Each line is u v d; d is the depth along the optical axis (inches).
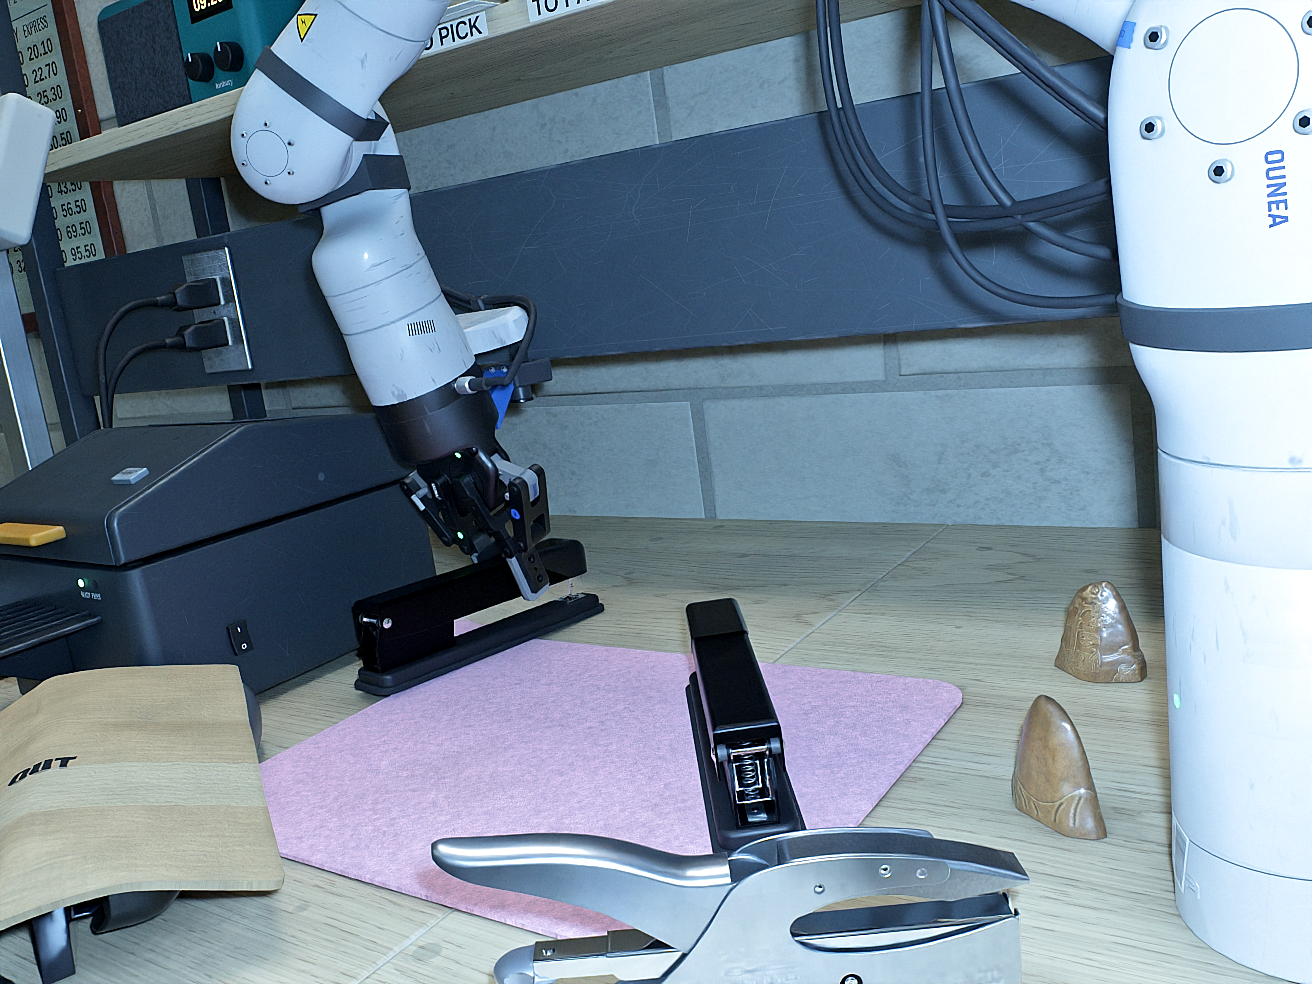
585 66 37.77
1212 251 13.09
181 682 25.92
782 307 29.26
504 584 31.34
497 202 33.57
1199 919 15.43
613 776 22.67
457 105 42.39
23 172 36.98
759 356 41.48
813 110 38.16
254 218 55.06
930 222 19.09
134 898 18.67
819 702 24.89
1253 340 12.83
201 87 44.03
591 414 46.46
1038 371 36.15
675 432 44.39
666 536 41.83
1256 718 13.93
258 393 56.19
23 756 21.57
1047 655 26.07
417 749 25.29
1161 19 12.91
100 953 18.88
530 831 20.89
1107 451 35.52
